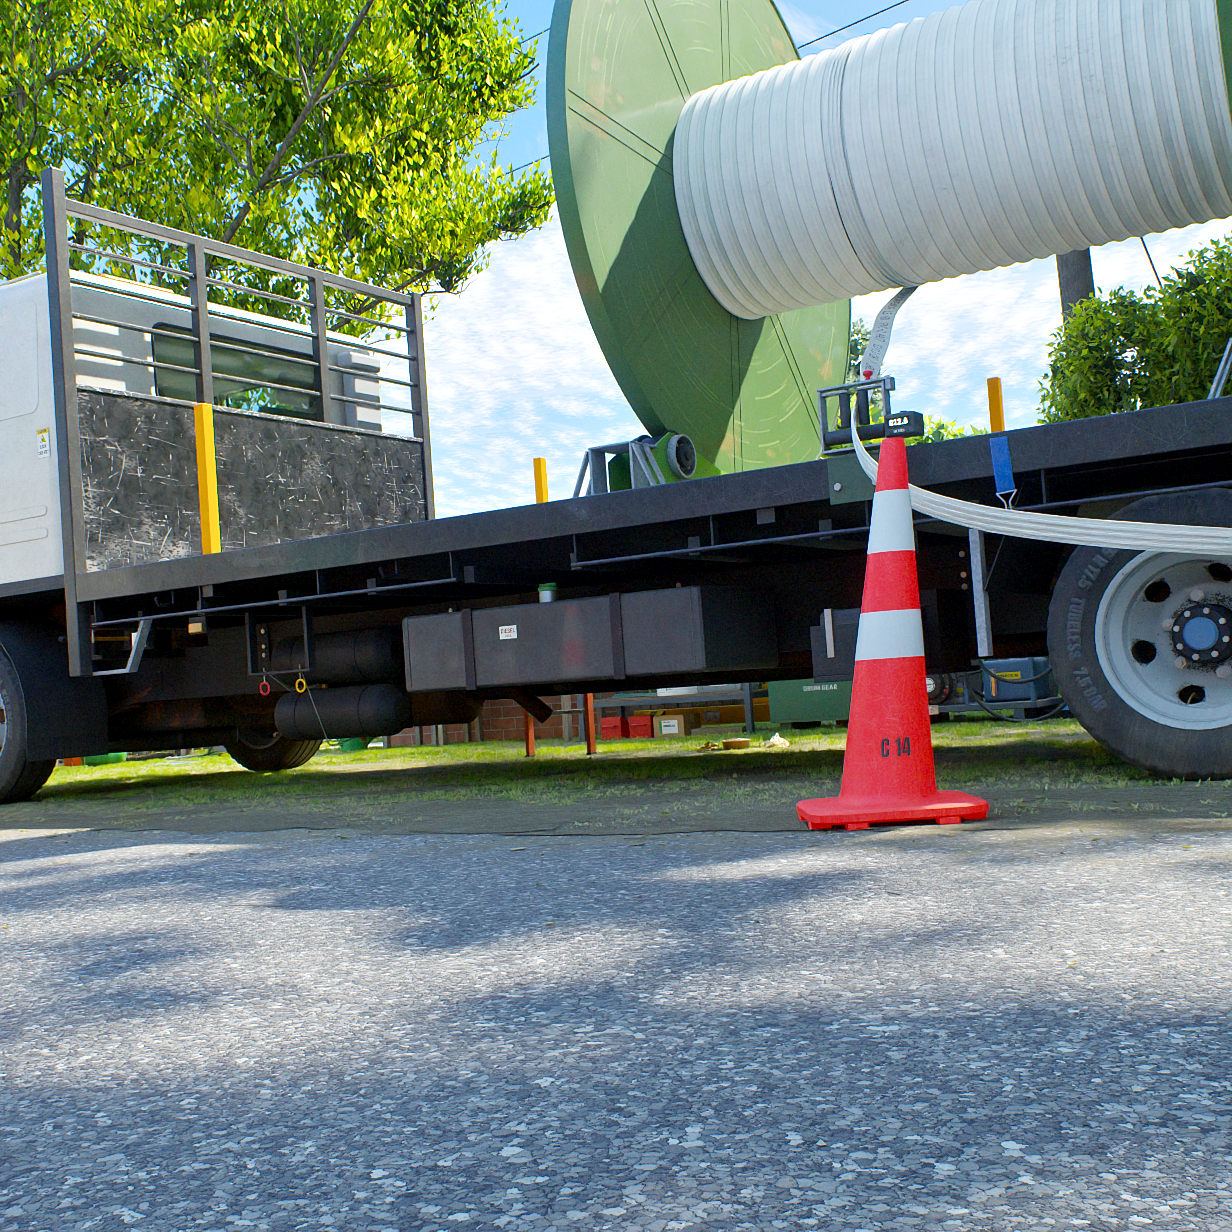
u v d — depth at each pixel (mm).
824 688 8814
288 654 6204
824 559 5233
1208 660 3978
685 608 4833
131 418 6597
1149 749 3938
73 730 6877
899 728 3394
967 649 4919
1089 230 5059
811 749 6627
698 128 5529
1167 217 4939
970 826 3181
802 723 9090
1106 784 3923
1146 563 3994
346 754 10033
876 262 5366
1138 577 4024
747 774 5380
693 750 7360
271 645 6730
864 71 5163
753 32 6234
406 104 13983
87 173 14112
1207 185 4763
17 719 6790
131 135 14043
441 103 13640
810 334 6481
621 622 4964
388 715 5961
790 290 5628
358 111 13490
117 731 7463
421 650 5443
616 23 5280
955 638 4830
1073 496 4557
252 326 7525
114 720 7532
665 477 5228
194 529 6849
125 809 5846
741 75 6104
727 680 6523
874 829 3264
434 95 14257
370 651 5959
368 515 7863
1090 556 4022
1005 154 4906
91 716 6961
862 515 5403
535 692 7091
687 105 5658
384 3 12886
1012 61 4841
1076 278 11933
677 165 5540
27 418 6612
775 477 4476
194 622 6015
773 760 6010
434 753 9096
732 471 5756
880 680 3415
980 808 3293
